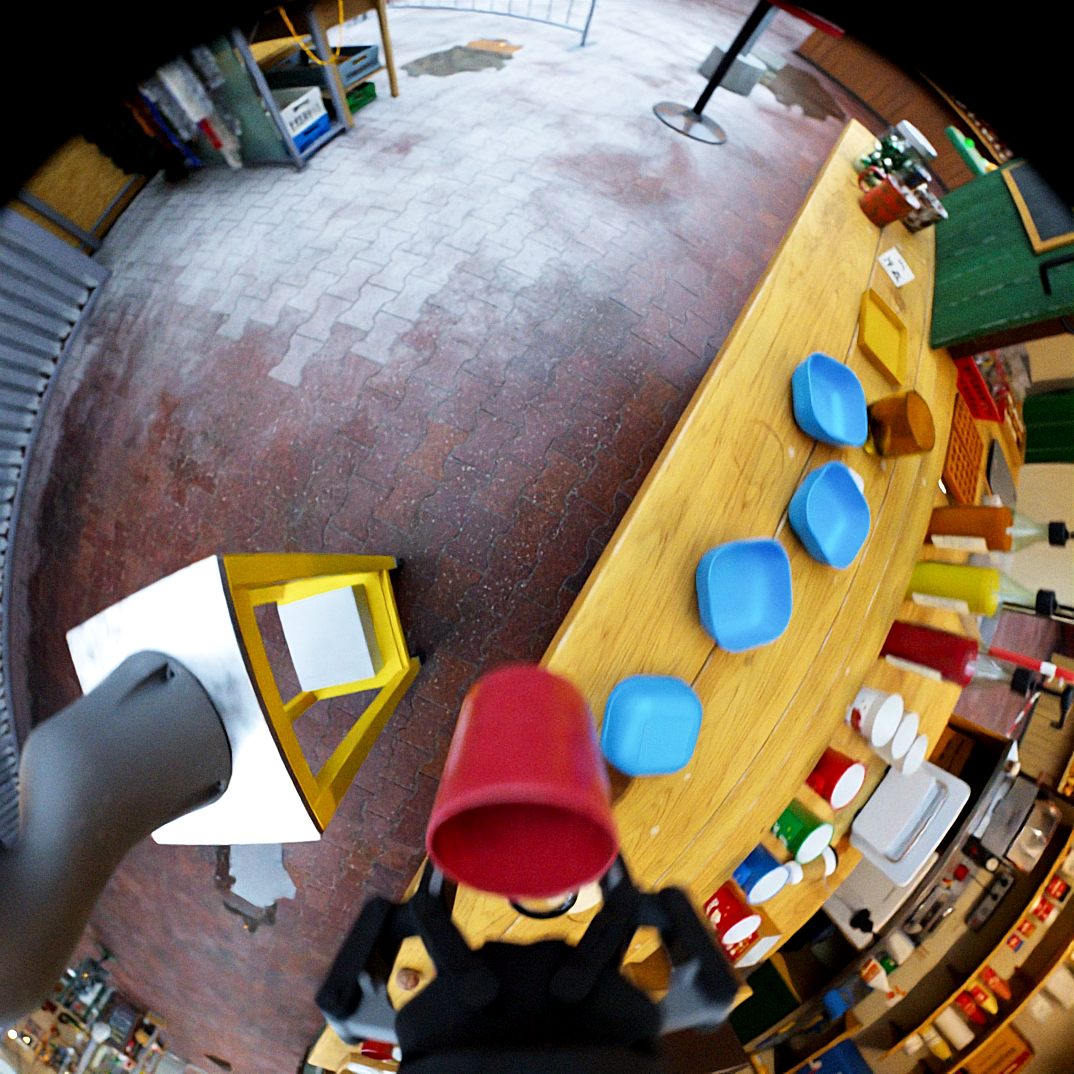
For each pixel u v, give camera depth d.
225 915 1.531
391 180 0.698
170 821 0.286
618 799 0.395
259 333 0.859
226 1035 2.108
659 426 1.158
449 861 0.152
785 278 0.251
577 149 0.710
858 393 0.263
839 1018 1.072
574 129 0.652
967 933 0.763
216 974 1.716
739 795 0.421
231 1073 2.673
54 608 0.939
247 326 0.837
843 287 0.252
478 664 1.312
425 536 1.176
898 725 0.392
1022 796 0.674
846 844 0.588
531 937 0.449
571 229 0.882
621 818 0.403
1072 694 0.136
